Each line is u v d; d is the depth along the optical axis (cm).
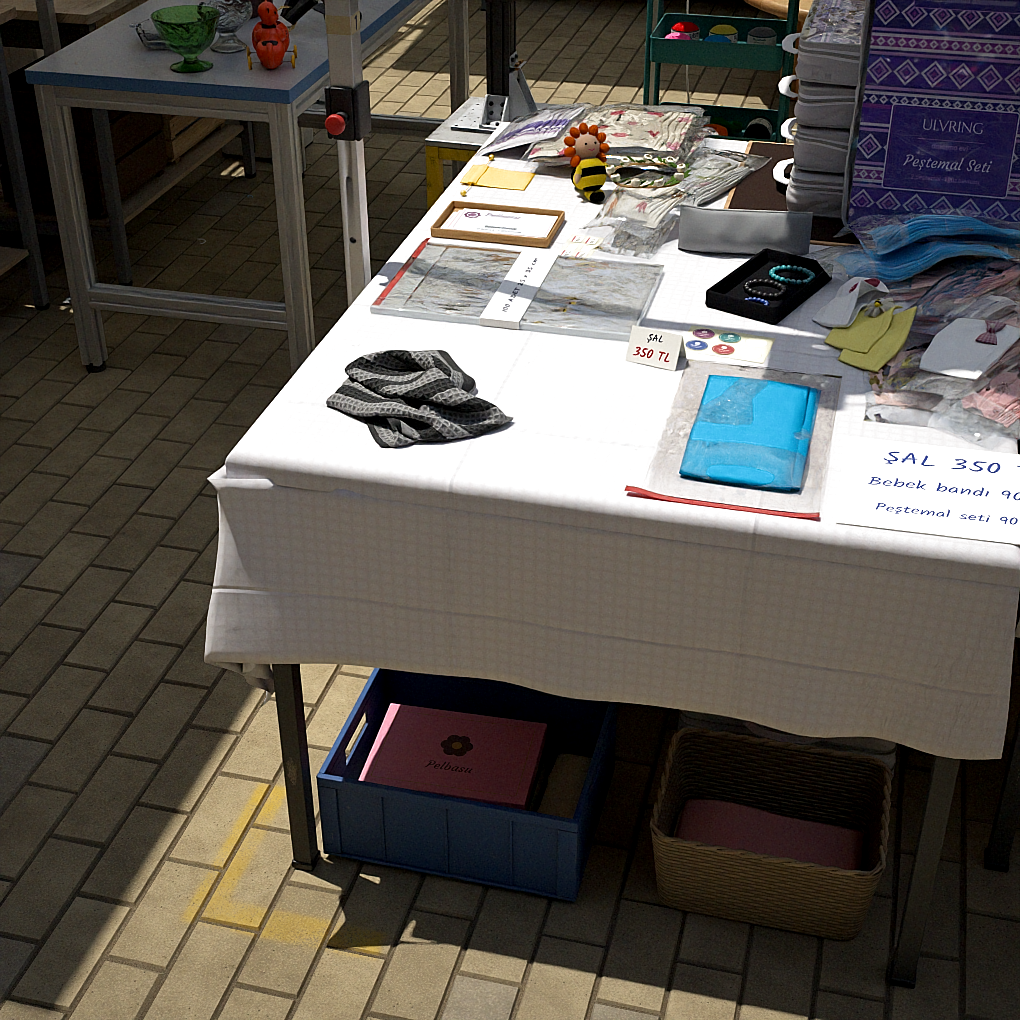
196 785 247.7
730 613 184.0
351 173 232.5
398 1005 210.2
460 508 185.9
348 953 218.0
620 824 239.9
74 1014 209.1
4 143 378.4
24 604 290.4
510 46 374.9
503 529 185.9
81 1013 209.3
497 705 246.9
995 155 236.4
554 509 182.4
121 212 405.1
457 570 190.8
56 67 333.2
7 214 415.9
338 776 224.7
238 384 366.6
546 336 218.4
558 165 276.7
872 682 184.3
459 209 259.5
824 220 254.3
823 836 228.7
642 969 215.5
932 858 199.1
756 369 209.4
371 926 222.4
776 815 232.5
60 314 400.5
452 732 240.2
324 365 210.8
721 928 221.8
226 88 322.1
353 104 225.5
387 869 231.9
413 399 195.7
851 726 188.6
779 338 217.6
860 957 217.1
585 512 181.5
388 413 193.7
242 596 197.5
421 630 196.9
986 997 211.1
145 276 421.4
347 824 229.0
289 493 191.4
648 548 182.0
